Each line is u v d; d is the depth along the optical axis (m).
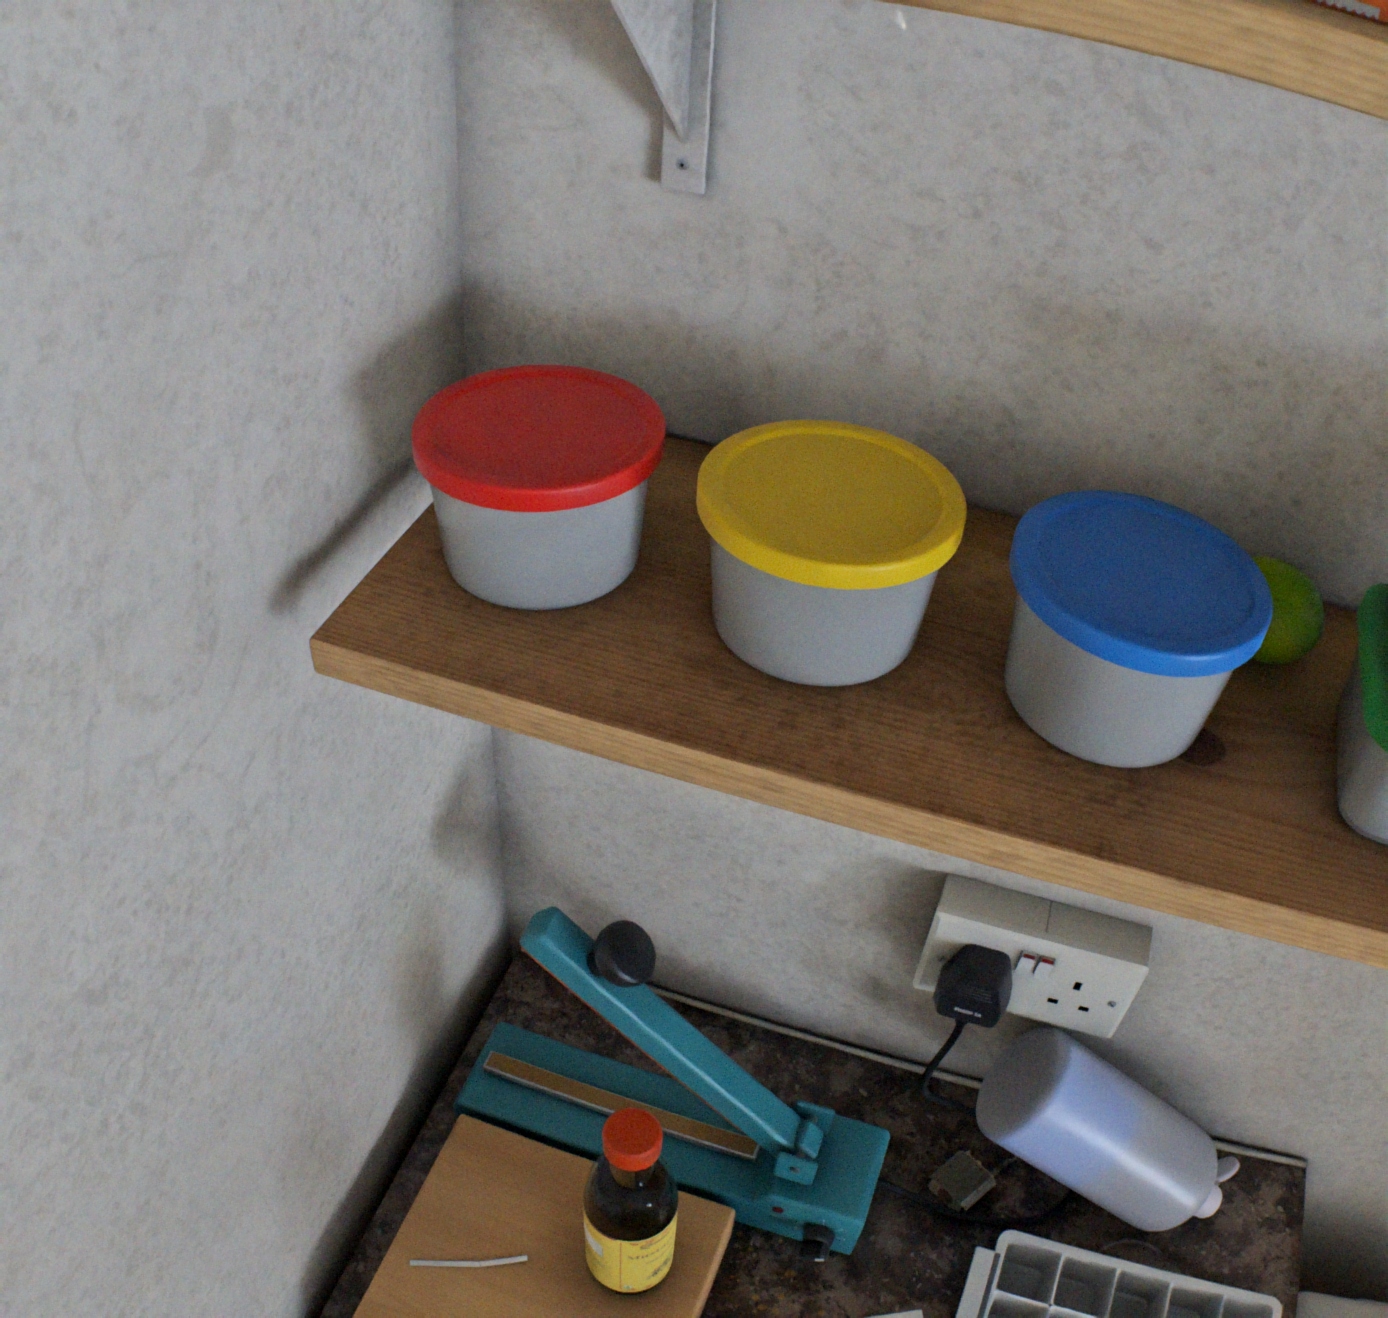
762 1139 0.784
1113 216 0.496
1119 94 0.460
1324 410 0.513
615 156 0.558
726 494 0.483
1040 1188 0.853
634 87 0.532
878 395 0.595
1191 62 0.260
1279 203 0.463
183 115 0.384
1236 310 0.501
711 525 0.473
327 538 0.574
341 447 0.564
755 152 0.535
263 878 0.592
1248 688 0.515
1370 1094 0.791
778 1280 0.797
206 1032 0.566
